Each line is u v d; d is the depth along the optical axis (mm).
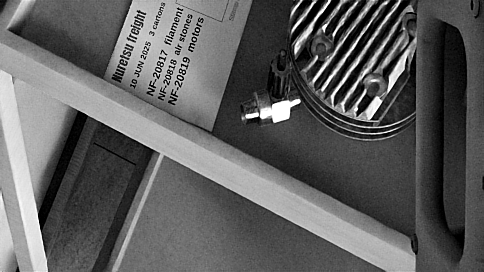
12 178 976
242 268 1478
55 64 807
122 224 1487
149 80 836
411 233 796
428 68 321
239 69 849
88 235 1703
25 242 1073
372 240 769
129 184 1516
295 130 828
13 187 990
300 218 794
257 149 817
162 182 1529
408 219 801
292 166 813
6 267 1475
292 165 814
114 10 865
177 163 1545
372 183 812
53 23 854
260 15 875
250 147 818
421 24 320
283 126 829
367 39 836
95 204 1729
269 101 810
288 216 800
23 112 1382
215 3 876
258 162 783
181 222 1502
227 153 784
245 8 876
